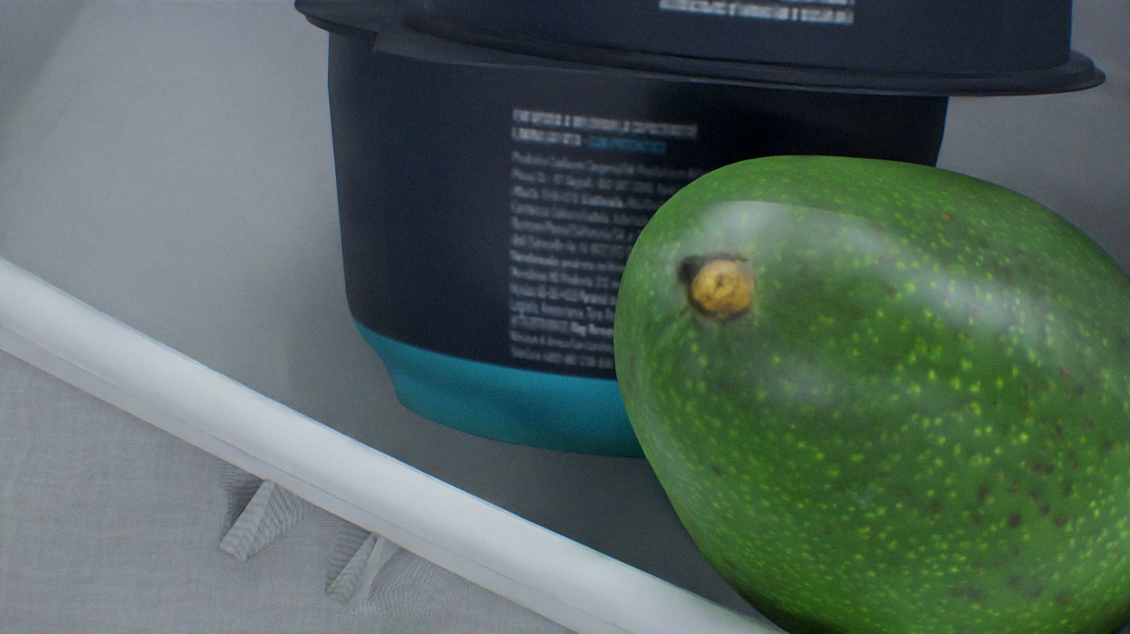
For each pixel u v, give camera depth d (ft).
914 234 1.361
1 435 1.796
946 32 1.469
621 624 1.401
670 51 1.452
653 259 1.356
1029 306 1.376
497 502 1.772
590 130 1.510
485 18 1.506
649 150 1.510
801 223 1.343
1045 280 1.391
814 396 1.332
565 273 1.533
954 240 1.371
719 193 1.360
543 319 1.543
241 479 1.779
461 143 1.535
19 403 1.802
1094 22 1.832
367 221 1.599
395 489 1.418
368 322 1.620
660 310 1.344
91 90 1.864
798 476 1.348
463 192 1.541
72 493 1.783
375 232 1.593
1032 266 1.390
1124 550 1.416
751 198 1.353
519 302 1.544
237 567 1.758
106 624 1.754
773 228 1.341
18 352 1.773
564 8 1.472
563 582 1.403
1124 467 1.398
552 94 1.510
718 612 1.400
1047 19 1.521
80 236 1.832
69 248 1.829
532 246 1.533
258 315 1.813
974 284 1.363
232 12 1.881
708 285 1.329
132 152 1.850
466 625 1.753
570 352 1.545
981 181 1.446
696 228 1.349
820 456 1.343
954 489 1.358
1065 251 1.416
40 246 1.830
